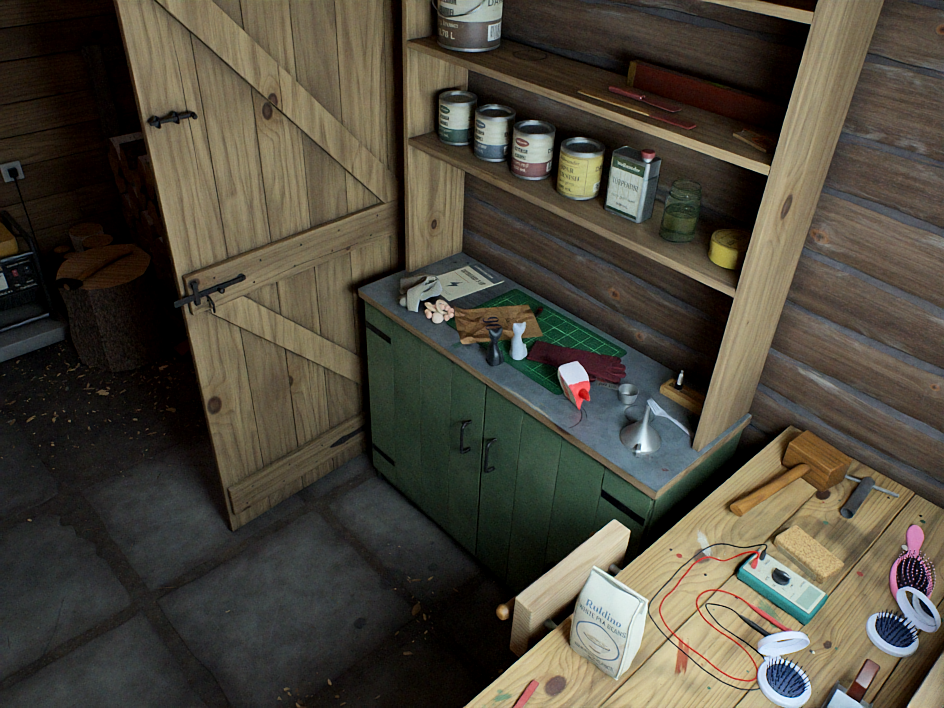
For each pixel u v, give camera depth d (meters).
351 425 2.837
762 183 1.744
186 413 3.166
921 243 1.541
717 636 1.404
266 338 2.352
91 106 3.635
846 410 1.799
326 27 2.051
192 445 3.012
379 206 2.451
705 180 1.844
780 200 1.497
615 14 1.857
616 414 1.960
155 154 1.863
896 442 1.738
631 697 1.303
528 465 2.106
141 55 1.737
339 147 2.233
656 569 1.521
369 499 2.821
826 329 1.767
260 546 2.629
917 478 1.744
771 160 1.466
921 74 1.435
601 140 2.028
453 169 2.408
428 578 2.550
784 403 1.929
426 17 2.072
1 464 2.890
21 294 3.443
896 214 1.560
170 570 2.538
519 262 2.465
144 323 3.321
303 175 2.209
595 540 1.575
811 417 1.888
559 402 1.990
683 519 1.630
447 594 2.503
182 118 1.837
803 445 1.728
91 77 3.521
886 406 1.734
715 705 1.297
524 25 2.072
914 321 1.606
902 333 1.634
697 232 1.807
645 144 1.934
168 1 1.708
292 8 1.955
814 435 1.757
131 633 2.346
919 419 1.688
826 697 1.316
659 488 1.756
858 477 1.753
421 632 2.386
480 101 2.305
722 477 2.093
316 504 2.792
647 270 2.083
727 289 1.616
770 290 1.686
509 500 2.247
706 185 1.847
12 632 2.332
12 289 3.316
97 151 3.749
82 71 3.539
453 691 2.234
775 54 1.613
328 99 2.156
